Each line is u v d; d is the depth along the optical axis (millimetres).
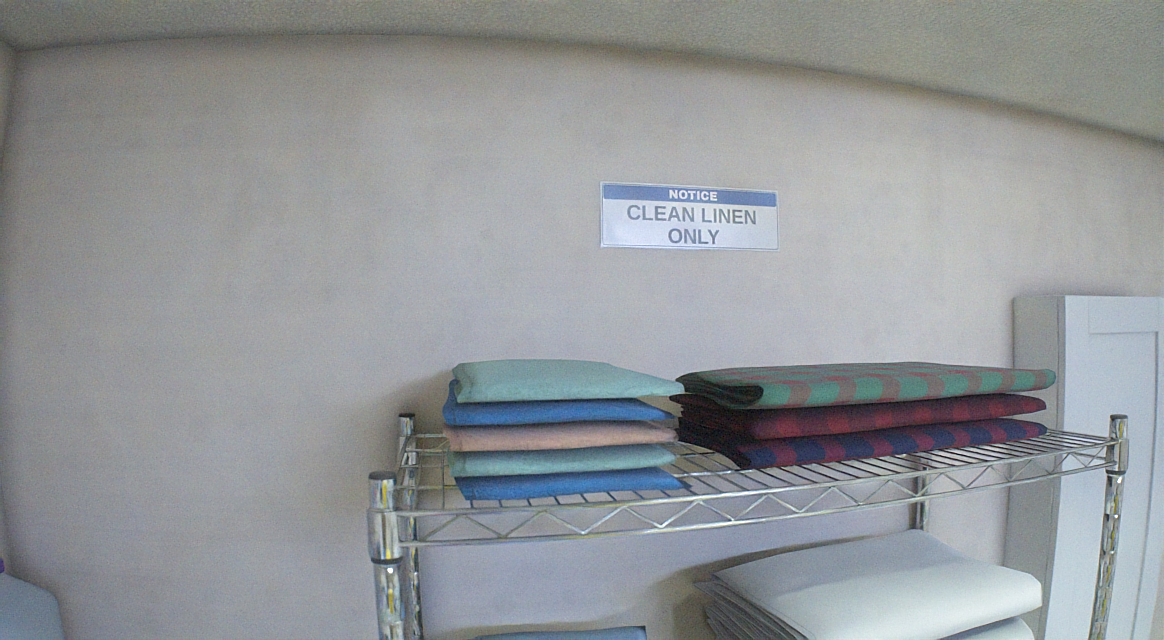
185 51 916
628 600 1059
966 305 1217
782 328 1126
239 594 922
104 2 758
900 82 1186
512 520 1020
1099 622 749
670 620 1074
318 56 965
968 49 1005
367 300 979
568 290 1046
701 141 1100
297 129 957
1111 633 1165
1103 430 1149
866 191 1169
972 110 1234
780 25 973
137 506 890
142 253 901
